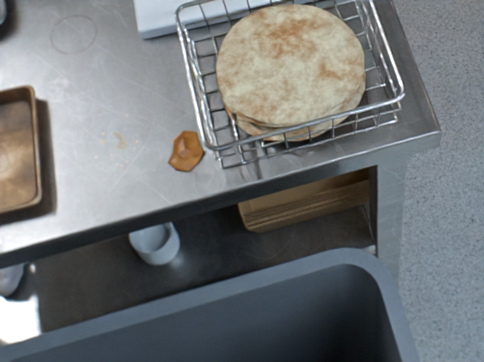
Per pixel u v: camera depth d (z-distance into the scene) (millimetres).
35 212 950
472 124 1990
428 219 1876
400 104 1009
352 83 973
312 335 1399
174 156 972
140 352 1235
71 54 1053
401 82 945
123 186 964
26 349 1129
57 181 968
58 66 1044
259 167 972
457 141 1969
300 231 1349
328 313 1333
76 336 1136
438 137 1001
